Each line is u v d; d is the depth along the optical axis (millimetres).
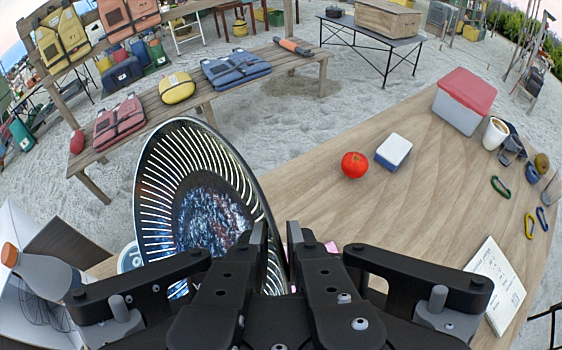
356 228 459
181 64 2789
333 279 55
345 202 500
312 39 2970
